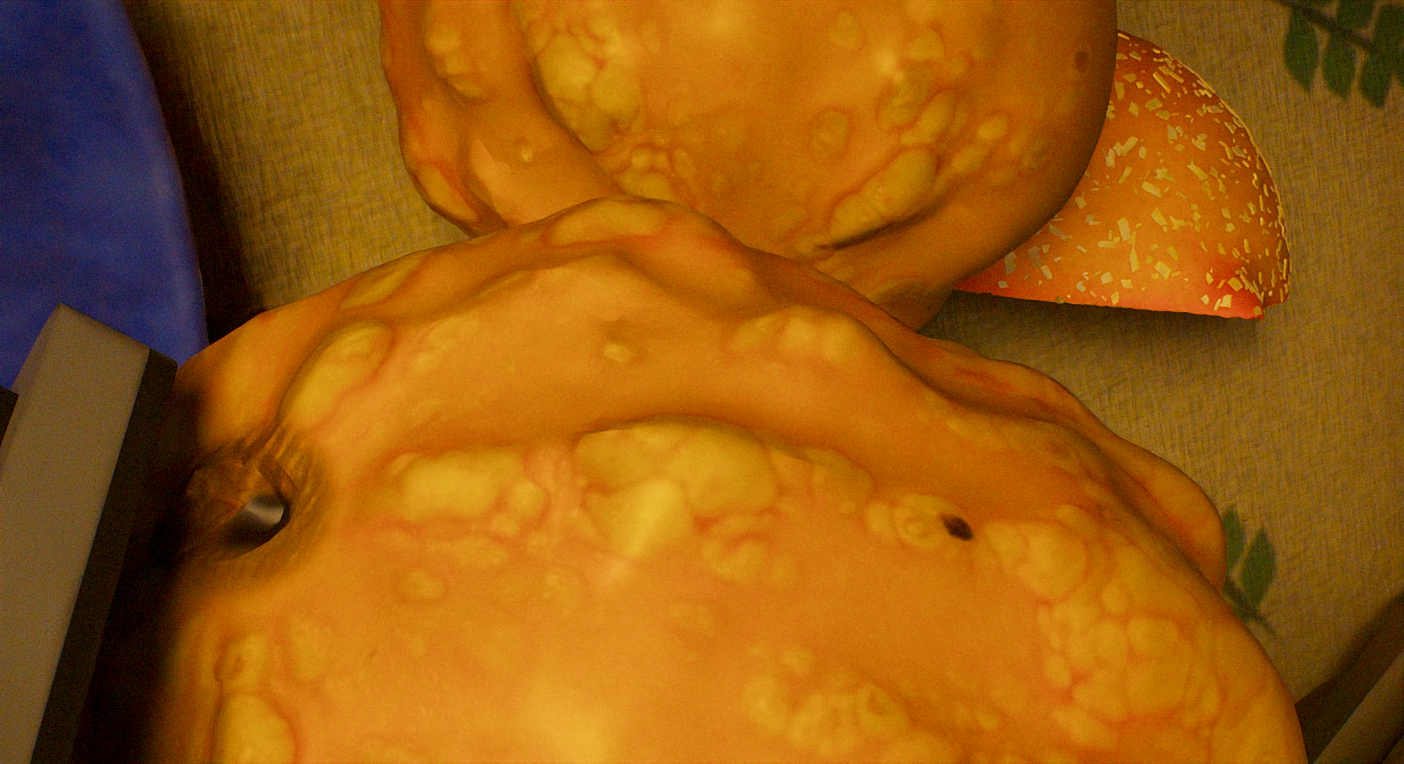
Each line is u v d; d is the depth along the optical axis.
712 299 0.152
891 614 0.141
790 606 0.139
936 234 0.235
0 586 0.122
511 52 0.228
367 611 0.141
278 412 0.148
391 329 0.149
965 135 0.229
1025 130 0.231
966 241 0.236
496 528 0.140
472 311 0.149
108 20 0.213
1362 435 0.359
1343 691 0.345
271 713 0.138
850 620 0.140
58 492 0.129
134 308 0.223
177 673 0.143
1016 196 0.235
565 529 0.139
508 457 0.141
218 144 0.262
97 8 0.213
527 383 0.146
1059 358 0.327
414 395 0.146
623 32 0.223
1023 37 0.228
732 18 0.222
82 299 0.224
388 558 0.141
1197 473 0.343
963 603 0.143
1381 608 0.368
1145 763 0.146
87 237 0.222
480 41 0.229
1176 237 0.289
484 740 0.135
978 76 0.227
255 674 0.140
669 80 0.224
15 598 0.122
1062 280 0.288
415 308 0.151
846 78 0.225
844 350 0.147
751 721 0.137
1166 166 0.291
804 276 0.162
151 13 0.256
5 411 0.138
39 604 0.123
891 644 0.141
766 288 0.156
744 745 0.136
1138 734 0.146
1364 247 0.352
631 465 0.138
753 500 0.138
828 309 0.149
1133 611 0.146
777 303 0.154
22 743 0.116
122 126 0.218
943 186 0.231
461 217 0.243
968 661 0.143
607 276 0.150
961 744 0.140
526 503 0.140
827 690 0.138
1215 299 0.288
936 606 0.142
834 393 0.146
